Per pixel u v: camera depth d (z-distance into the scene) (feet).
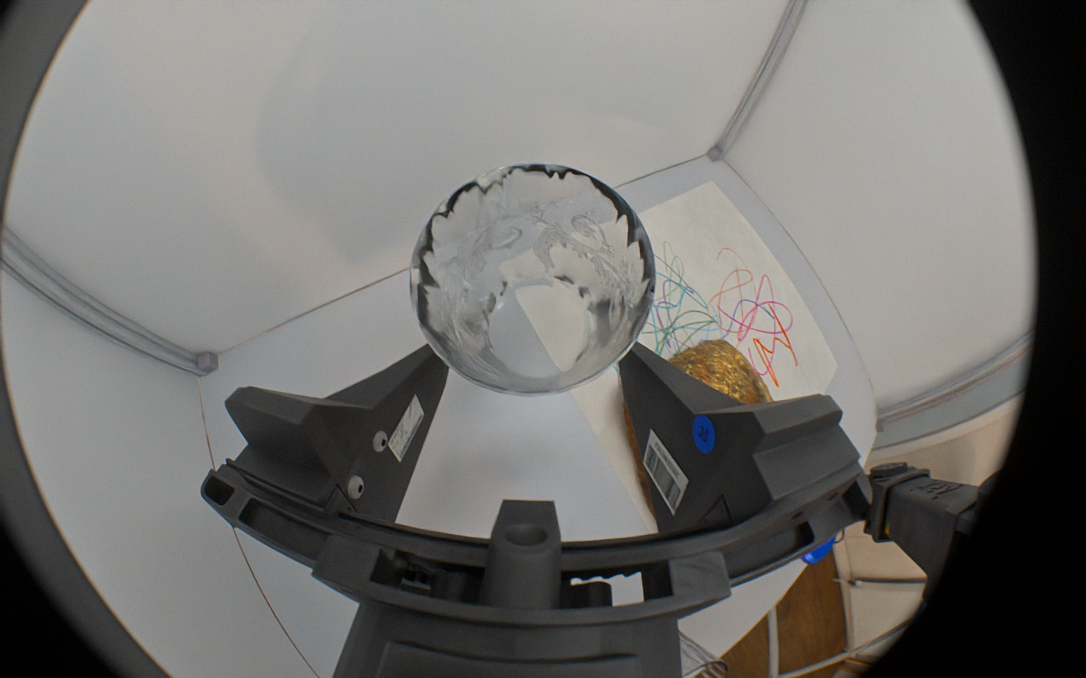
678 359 0.765
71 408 0.213
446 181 0.811
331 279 0.901
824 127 0.779
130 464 0.334
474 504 0.708
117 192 0.306
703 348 0.764
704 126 1.177
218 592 0.321
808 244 1.088
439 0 0.411
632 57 0.690
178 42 0.228
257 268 0.700
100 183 0.264
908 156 0.392
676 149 1.241
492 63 0.572
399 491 0.269
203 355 0.805
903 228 0.510
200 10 0.215
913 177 0.396
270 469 0.172
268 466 0.174
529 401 0.855
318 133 0.521
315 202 0.651
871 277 0.737
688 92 0.915
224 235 0.564
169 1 0.167
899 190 0.490
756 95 1.022
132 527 0.220
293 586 0.508
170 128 0.320
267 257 0.693
